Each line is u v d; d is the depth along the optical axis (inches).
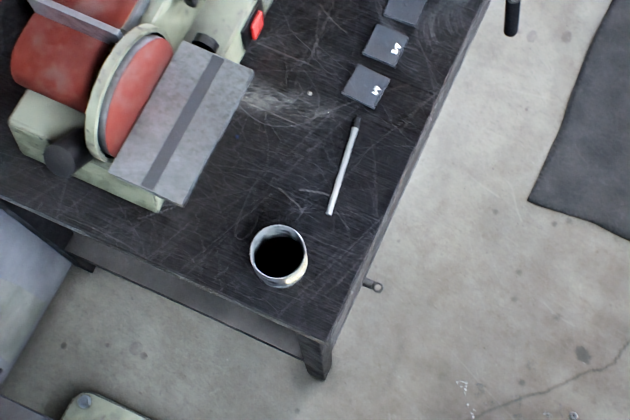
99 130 36.75
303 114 45.55
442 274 78.86
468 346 76.78
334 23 47.23
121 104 37.01
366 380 75.97
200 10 43.78
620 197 80.75
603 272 78.73
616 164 81.78
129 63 36.10
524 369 76.10
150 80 38.92
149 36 37.63
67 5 38.52
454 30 46.98
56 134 41.75
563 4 87.42
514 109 83.92
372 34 46.70
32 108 42.19
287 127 45.33
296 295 42.50
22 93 46.13
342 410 75.20
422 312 77.79
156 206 42.81
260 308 42.32
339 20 47.28
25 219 62.48
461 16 47.24
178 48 40.13
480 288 78.41
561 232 79.96
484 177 81.76
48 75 37.94
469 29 47.02
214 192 44.25
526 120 83.53
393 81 46.08
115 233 43.64
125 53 36.07
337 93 45.91
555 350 76.59
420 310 77.85
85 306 78.42
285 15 47.42
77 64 37.66
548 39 86.22
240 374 76.29
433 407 75.18
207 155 38.44
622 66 84.93
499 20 86.98
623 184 81.14
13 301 71.33
